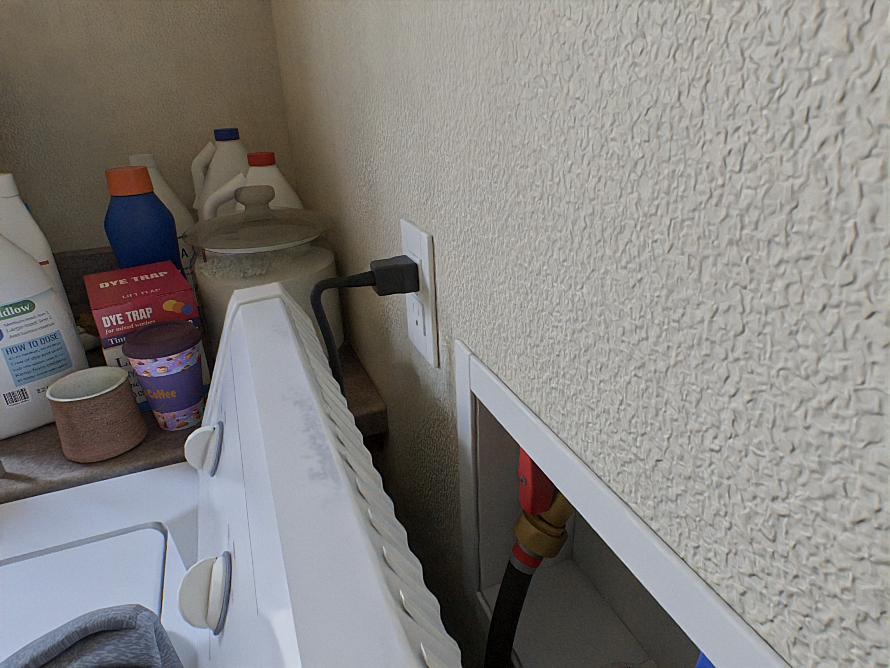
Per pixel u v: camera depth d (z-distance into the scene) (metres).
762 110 0.159
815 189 0.148
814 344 0.157
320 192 0.910
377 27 0.474
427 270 0.450
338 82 0.647
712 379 0.194
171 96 1.052
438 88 0.374
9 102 0.972
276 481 0.299
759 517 0.186
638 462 0.243
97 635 0.380
